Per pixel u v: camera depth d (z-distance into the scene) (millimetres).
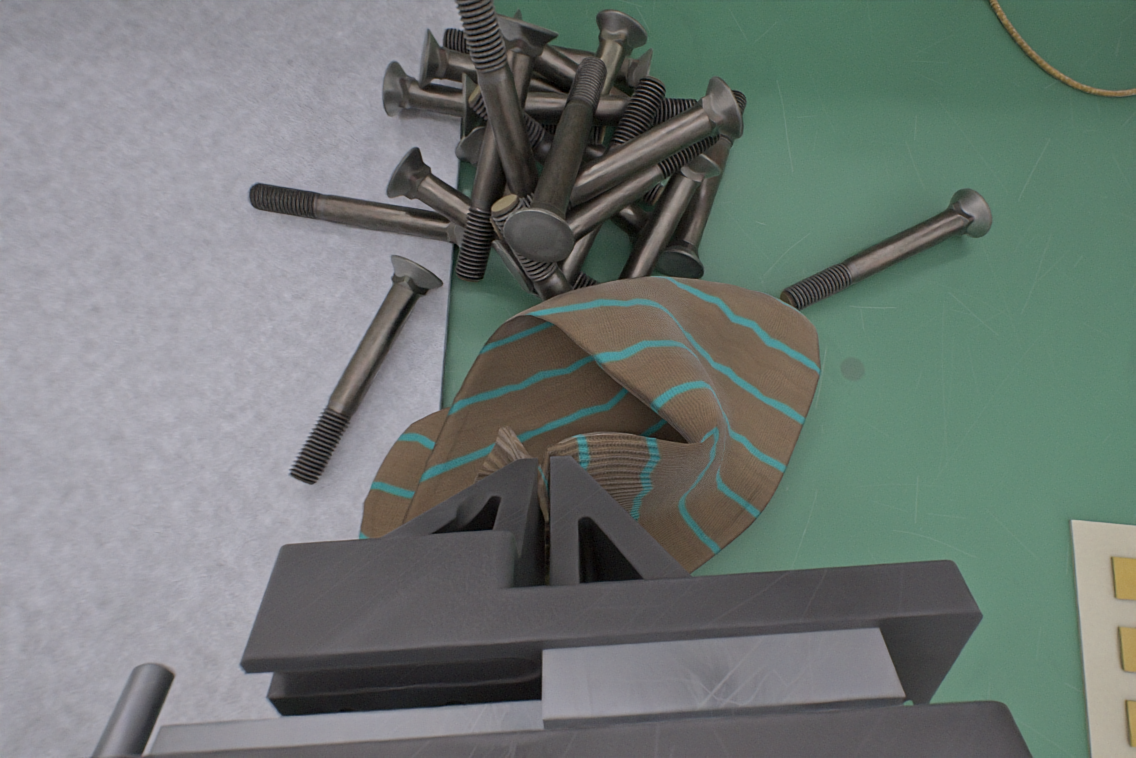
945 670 89
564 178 168
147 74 230
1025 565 205
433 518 112
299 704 88
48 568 190
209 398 204
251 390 205
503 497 118
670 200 204
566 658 80
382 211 212
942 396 218
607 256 225
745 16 251
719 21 250
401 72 218
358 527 196
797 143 239
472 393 188
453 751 71
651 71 244
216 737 81
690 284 197
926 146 241
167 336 208
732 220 230
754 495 199
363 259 217
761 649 80
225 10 238
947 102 246
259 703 184
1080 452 215
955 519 208
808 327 206
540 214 156
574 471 134
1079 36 255
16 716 180
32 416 200
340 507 197
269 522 195
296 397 205
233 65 232
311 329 210
